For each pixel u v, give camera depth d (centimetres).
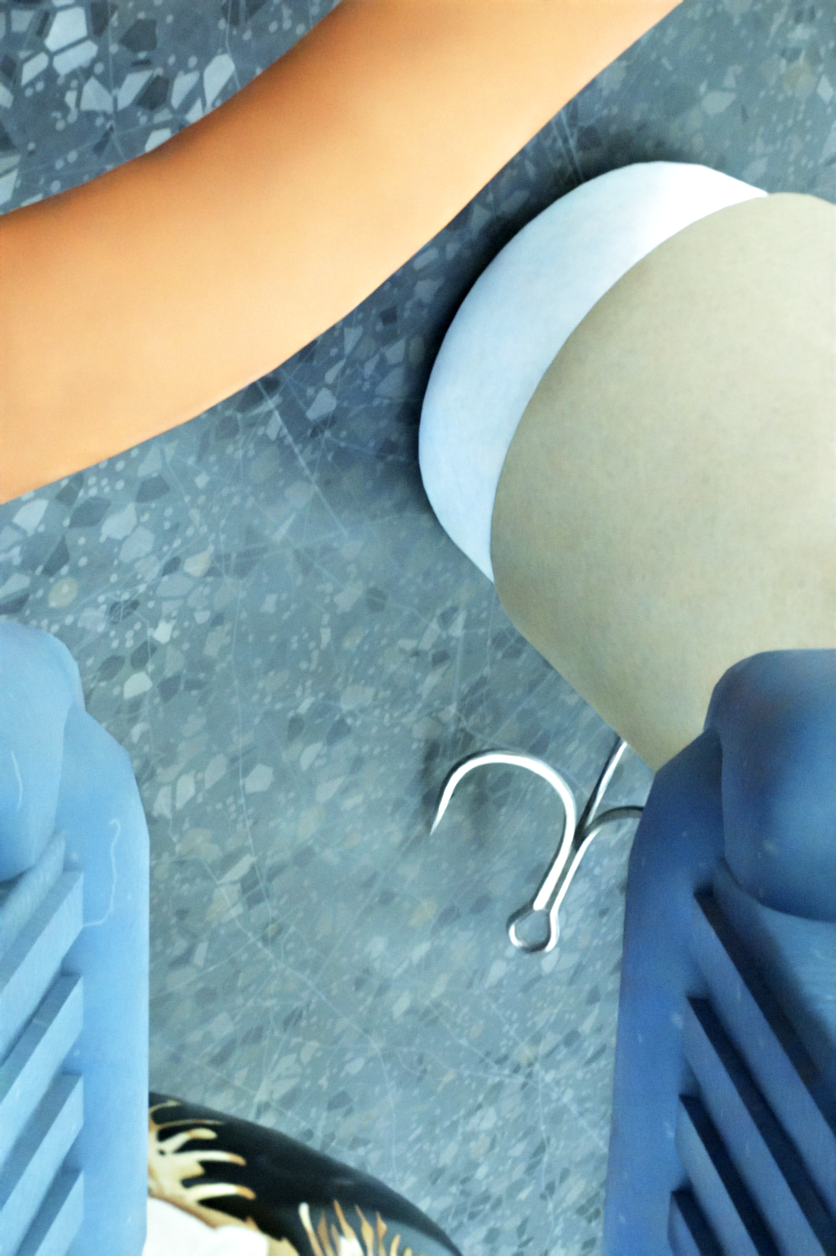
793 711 11.8
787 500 23.8
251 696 28.5
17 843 11.7
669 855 12.4
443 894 32.6
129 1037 12.8
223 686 28.1
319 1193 25.6
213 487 26.5
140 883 12.6
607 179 27.2
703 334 25.1
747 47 28.1
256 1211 24.8
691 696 24.6
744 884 11.8
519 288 26.6
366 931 32.0
